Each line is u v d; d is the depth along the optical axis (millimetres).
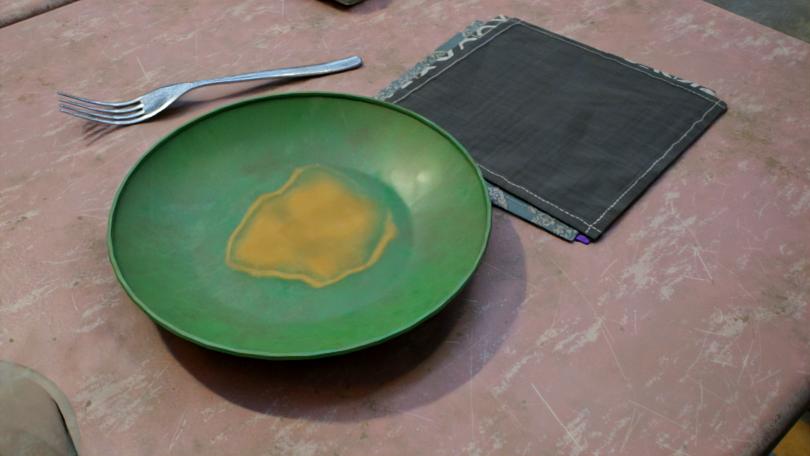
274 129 441
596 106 468
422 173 414
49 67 520
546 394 327
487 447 310
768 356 339
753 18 1925
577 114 462
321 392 330
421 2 574
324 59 520
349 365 340
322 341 328
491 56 510
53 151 454
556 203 406
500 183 419
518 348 345
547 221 400
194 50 532
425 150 419
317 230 395
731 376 332
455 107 470
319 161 437
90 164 445
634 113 462
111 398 330
